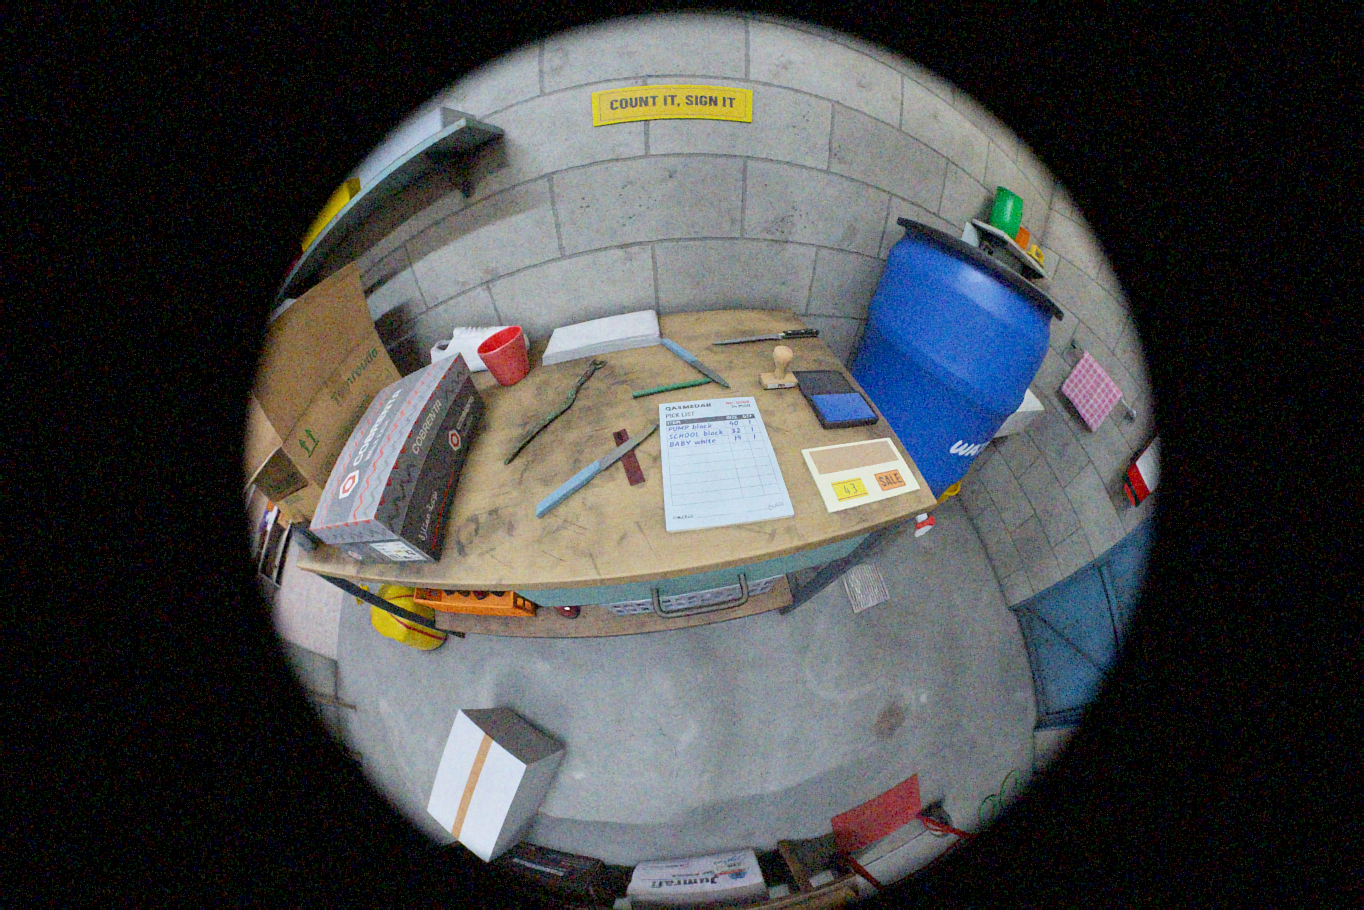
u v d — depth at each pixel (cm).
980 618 88.5
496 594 81.2
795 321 65.8
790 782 60.5
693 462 38.0
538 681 83.2
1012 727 44.2
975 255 24.8
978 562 106.8
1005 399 36.7
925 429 52.9
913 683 78.2
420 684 67.7
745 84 21.5
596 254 51.4
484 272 45.4
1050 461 66.7
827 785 57.2
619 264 54.8
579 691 83.1
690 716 79.9
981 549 111.0
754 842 42.9
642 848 40.4
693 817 52.2
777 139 33.4
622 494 35.8
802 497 35.5
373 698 49.9
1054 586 58.8
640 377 50.3
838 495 35.2
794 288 66.1
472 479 37.0
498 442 41.6
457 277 43.2
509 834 25.9
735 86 22.1
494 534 31.8
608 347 55.7
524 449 40.5
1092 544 39.7
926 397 48.8
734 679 88.6
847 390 48.4
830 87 19.4
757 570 37.3
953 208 40.2
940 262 32.5
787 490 36.1
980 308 29.9
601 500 35.3
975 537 115.8
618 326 59.0
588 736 72.0
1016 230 30.4
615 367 52.6
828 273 62.8
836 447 40.1
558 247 47.5
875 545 47.7
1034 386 70.3
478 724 49.2
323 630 56.2
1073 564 49.4
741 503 34.4
